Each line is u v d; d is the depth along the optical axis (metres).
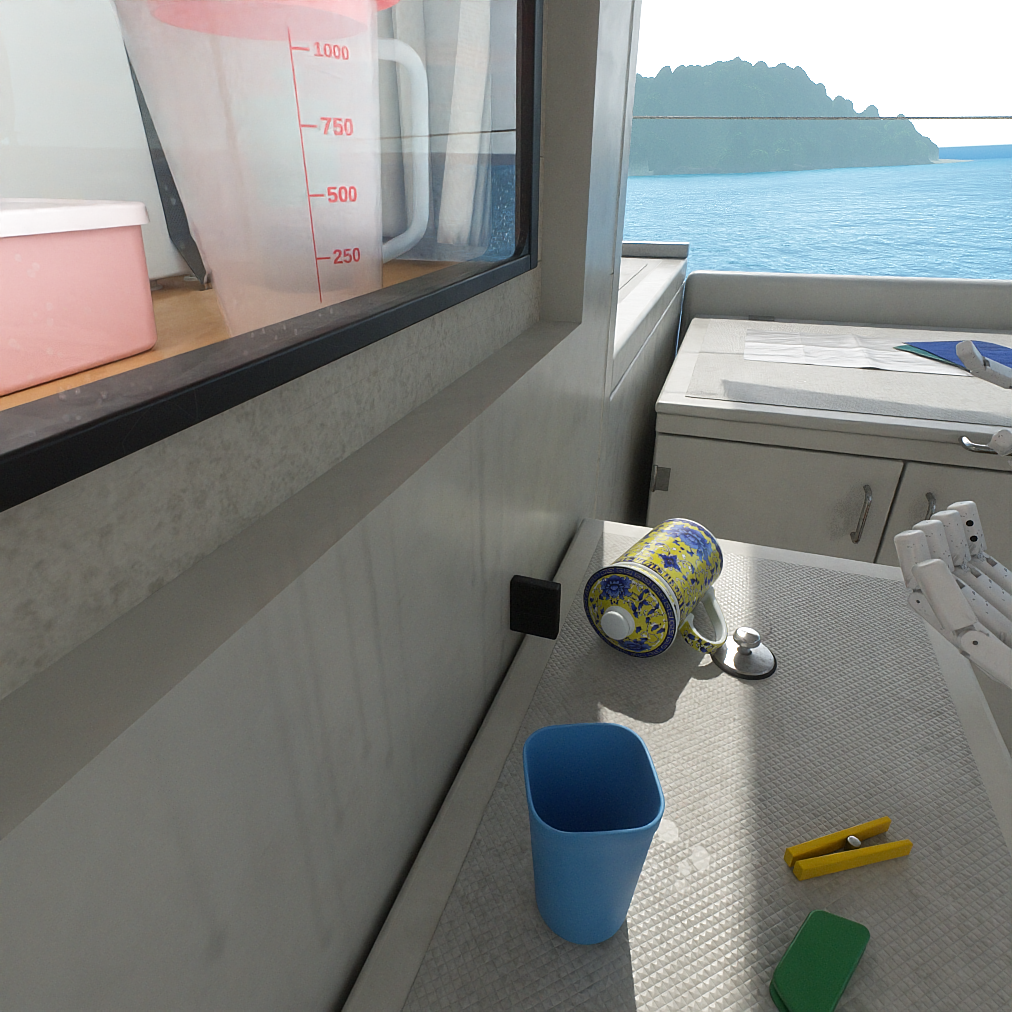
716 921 0.354
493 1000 0.321
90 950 0.177
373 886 0.352
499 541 0.476
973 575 0.363
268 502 0.284
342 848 0.309
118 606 0.218
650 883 0.372
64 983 0.171
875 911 0.359
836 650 0.548
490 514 0.447
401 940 0.347
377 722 0.325
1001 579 0.367
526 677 0.522
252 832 0.238
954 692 0.507
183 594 0.231
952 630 0.279
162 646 0.206
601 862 0.300
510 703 0.497
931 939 0.347
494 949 0.341
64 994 0.171
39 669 0.196
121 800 0.178
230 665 0.212
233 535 0.266
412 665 0.356
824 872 0.374
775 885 0.371
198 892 0.215
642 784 0.331
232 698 0.216
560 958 0.337
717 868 0.380
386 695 0.330
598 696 0.501
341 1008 0.337
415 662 0.359
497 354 0.523
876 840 0.396
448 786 0.449
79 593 0.204
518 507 0.512
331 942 0.314
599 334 0.719
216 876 0.222
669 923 0.353
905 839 0.384
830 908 0.360
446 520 0.371
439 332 0.424
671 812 0.412
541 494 0.577
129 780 0.180
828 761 0.447
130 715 0.180
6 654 0.186
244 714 0.223
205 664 0.201
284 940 0.272
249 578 0.239
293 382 0.288
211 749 0.210
